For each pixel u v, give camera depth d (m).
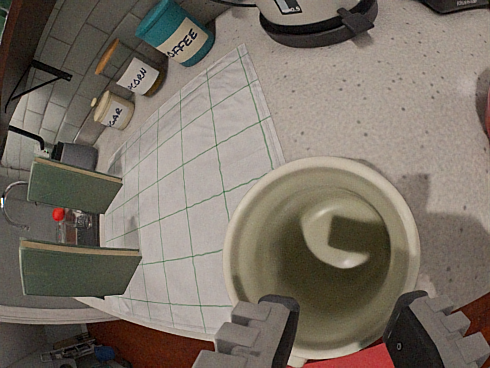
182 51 0.320
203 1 0.325
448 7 0.083
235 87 0.278
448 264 0.100
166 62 0.444
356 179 0.082
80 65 0.389
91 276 0.276
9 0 0.089
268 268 0.125
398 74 0.149
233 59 0.295
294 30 0.208
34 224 1.011
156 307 0.289
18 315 0.655
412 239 0.058
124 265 0.312
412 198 0.133
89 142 0.670
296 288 0.143
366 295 0.106
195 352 1.295
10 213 0.864
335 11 0.160
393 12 0.149
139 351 1.722
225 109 0.280
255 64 0.266
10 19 0.095
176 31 0.281
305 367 0.300
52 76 0.375
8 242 0.795
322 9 0.161
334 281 0.153
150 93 0.423
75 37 0.312
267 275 0.120
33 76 0.342
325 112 0.195
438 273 0.105
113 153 0.511
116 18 0.313
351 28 0.147
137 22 0.342
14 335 1.261
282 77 0.235
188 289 0.256
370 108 0.167
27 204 1.000
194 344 1.316
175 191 0.306
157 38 0.283
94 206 0.431
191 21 0.288
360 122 0.172
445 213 0.111
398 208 0.064
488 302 0.336
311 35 0.194
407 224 0.060
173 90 0.382
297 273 0.165
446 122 0.117
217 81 0.304
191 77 0.354
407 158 0.140
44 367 1.243
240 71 0.279
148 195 0.351
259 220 0.113
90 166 0.573
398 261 0.068
